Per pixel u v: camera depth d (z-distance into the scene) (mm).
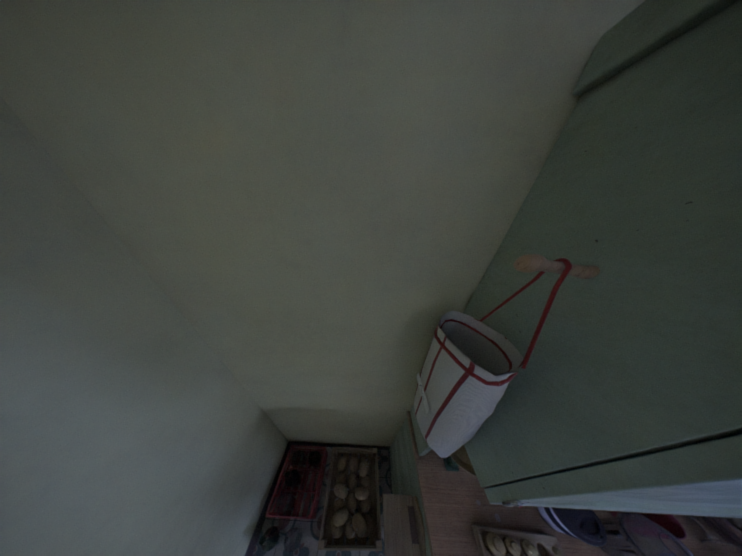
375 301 380
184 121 214
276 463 989
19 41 181
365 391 653
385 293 366
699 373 110
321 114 206
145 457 373
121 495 339
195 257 330
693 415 111
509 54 175
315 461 1127
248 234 298
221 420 572
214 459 555
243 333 466
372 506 955
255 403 751
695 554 430
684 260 118
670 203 125
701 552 433
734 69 106
